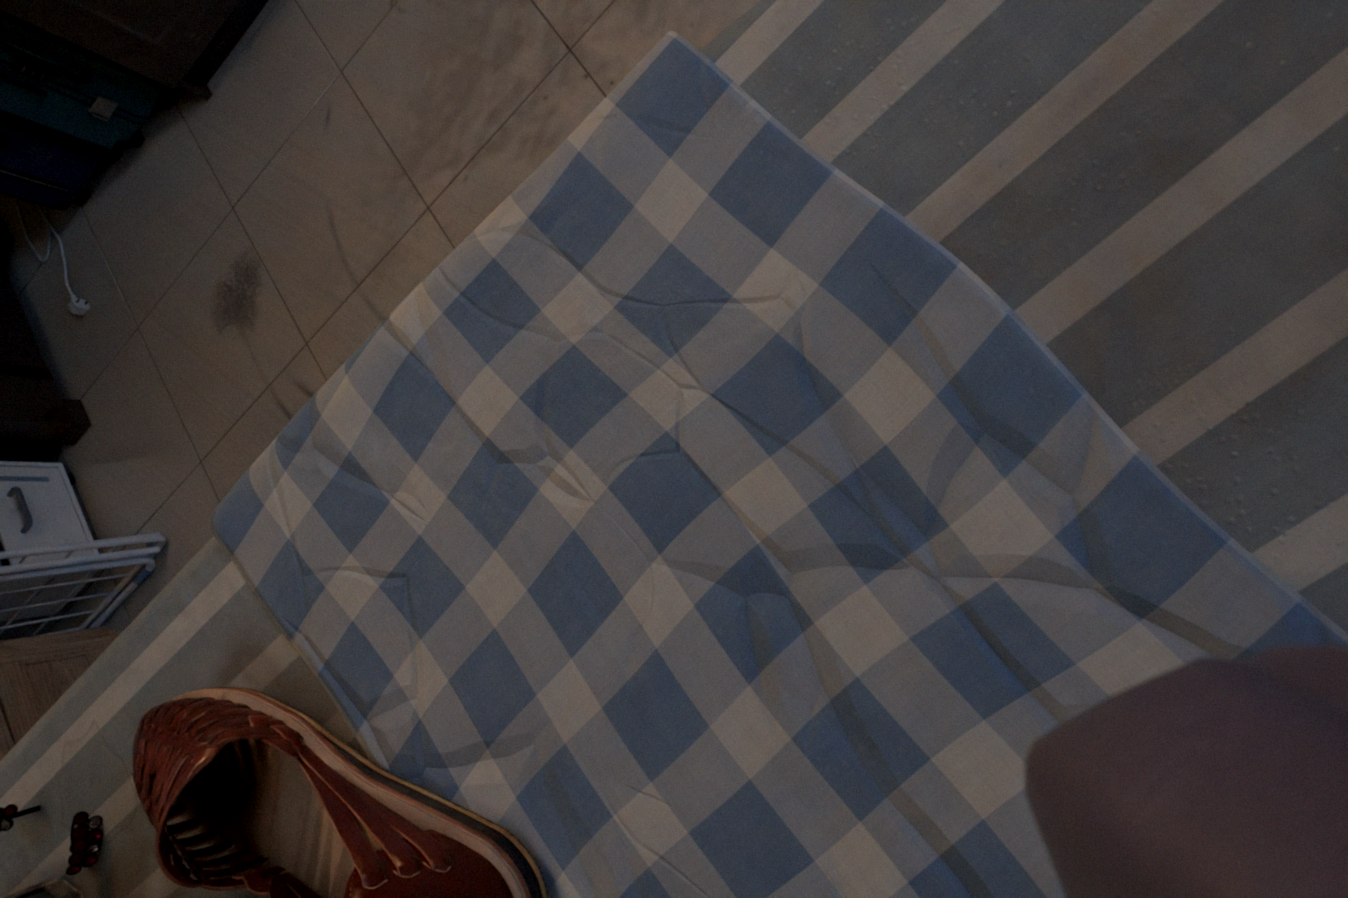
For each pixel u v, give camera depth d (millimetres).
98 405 1961
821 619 297
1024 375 273
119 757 458
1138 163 262
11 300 2018
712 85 325
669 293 329
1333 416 238
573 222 348
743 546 311
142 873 446
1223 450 249
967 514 278
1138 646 255
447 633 367
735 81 322
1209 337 252
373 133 1633
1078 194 269
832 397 299
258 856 395
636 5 1395
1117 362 262
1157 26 262
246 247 1772
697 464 320
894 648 286
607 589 334
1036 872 264
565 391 347
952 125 287
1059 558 266
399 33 1616
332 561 397
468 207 1524
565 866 336
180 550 1814
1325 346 240
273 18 1770
